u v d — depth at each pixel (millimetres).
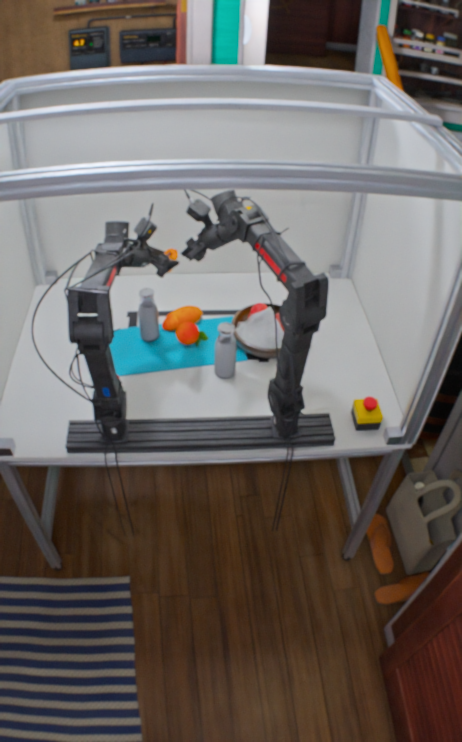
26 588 1777
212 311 1774
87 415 1444
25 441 1369
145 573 1869
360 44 2352
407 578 1834
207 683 1580
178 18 1379
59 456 1342
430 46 2185
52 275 1840
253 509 2087
